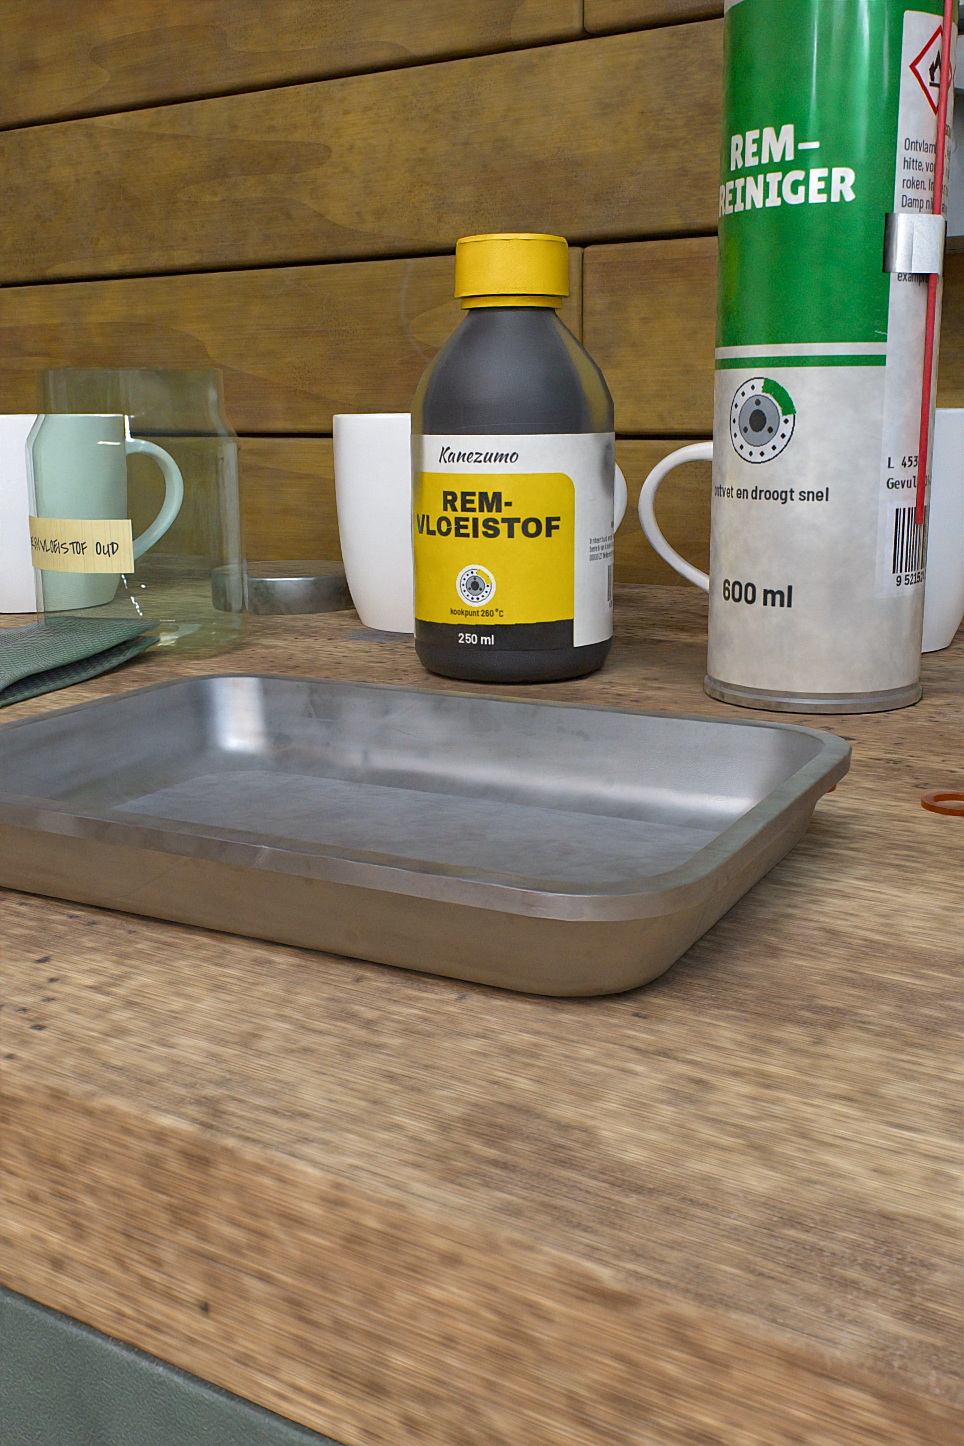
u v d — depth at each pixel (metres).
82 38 0.858
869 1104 0.183
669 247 0.688
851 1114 0.181
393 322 0.778
